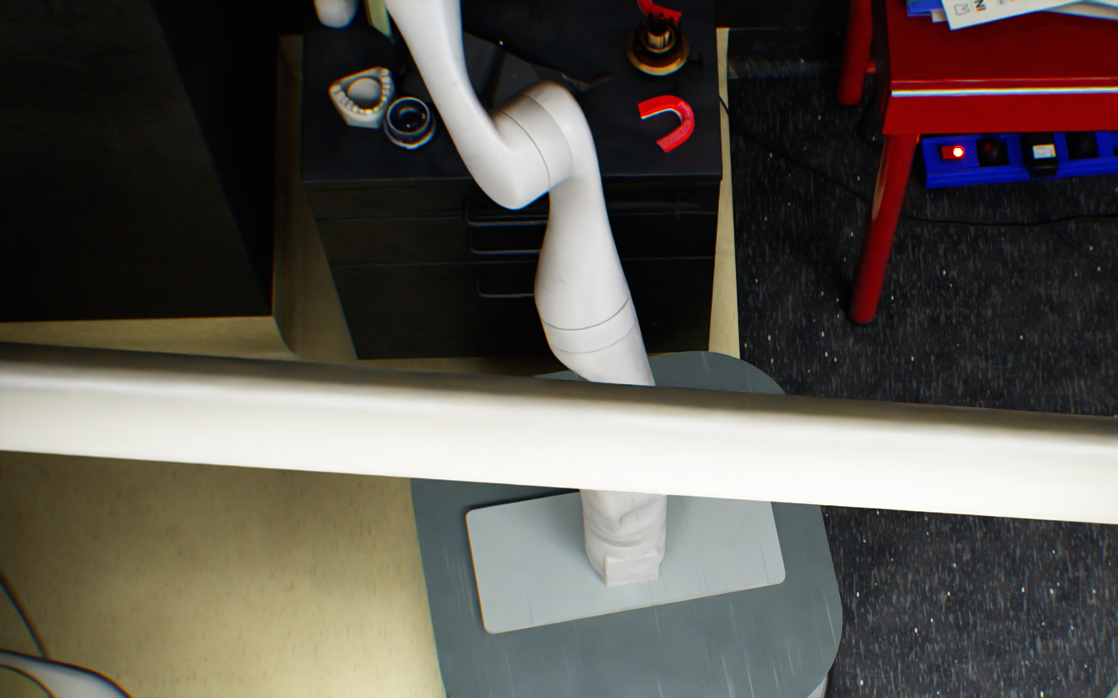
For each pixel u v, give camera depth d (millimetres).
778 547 2793
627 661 2749
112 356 1180
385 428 1172
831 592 2789
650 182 2667
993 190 3299
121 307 3025
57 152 2613
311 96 2659
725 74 3333
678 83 2689
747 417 1181
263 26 3067
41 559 3058
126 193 2717
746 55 3316
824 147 3306
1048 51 2535
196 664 3025
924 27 2536
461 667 2737
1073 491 1186
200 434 1172
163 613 3044
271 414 1170
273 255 3097
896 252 3261
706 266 2896
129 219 2782
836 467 1180
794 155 3300
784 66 3336
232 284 2973
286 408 1170
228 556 3073
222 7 2744
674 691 2741
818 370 3199
